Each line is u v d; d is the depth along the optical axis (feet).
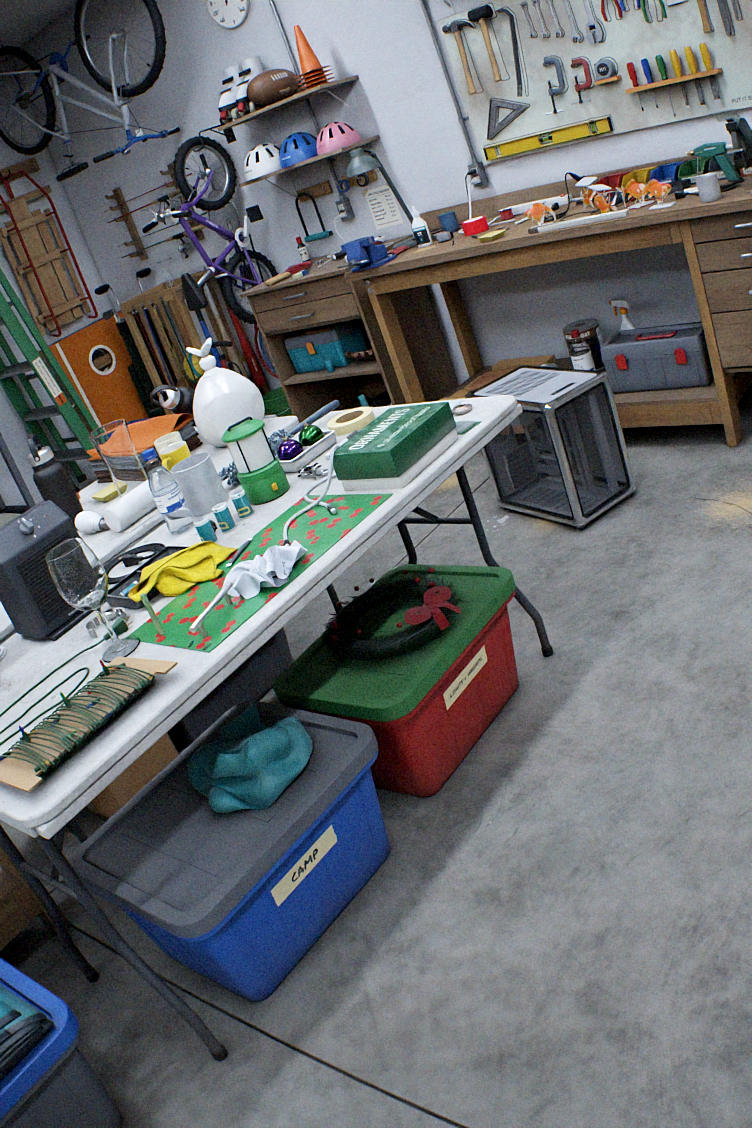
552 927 5.788
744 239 9.514
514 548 10.553
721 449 11.019
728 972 5.017
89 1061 5.883
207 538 6.660
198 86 15.054
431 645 7.253
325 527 6.259
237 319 17.214
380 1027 5.507
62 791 4.439
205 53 14.571
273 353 15.221
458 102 12.662
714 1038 4.672
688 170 11.089
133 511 7.659
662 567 9.158
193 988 6.262
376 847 6.721
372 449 6.434
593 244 10.593
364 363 14.669
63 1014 4.902
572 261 13.104
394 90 13.109
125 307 17.380
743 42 9.965
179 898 5.577
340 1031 5.569
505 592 7.651
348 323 14.840
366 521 6.141
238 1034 5.776
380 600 7.889
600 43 10.979
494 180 13.071
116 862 6.088
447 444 6.845
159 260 18.019
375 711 6.711
